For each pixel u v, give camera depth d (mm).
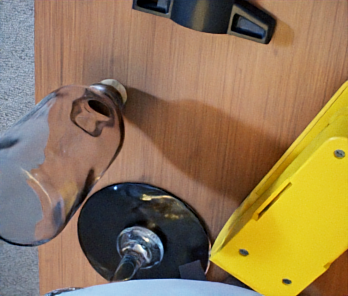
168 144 355
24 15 1218
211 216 367
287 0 307
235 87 332
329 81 318
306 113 328
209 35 324
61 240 402
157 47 334
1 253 1483
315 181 287
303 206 296
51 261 412
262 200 314
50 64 353
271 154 342
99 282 409
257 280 329
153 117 351
